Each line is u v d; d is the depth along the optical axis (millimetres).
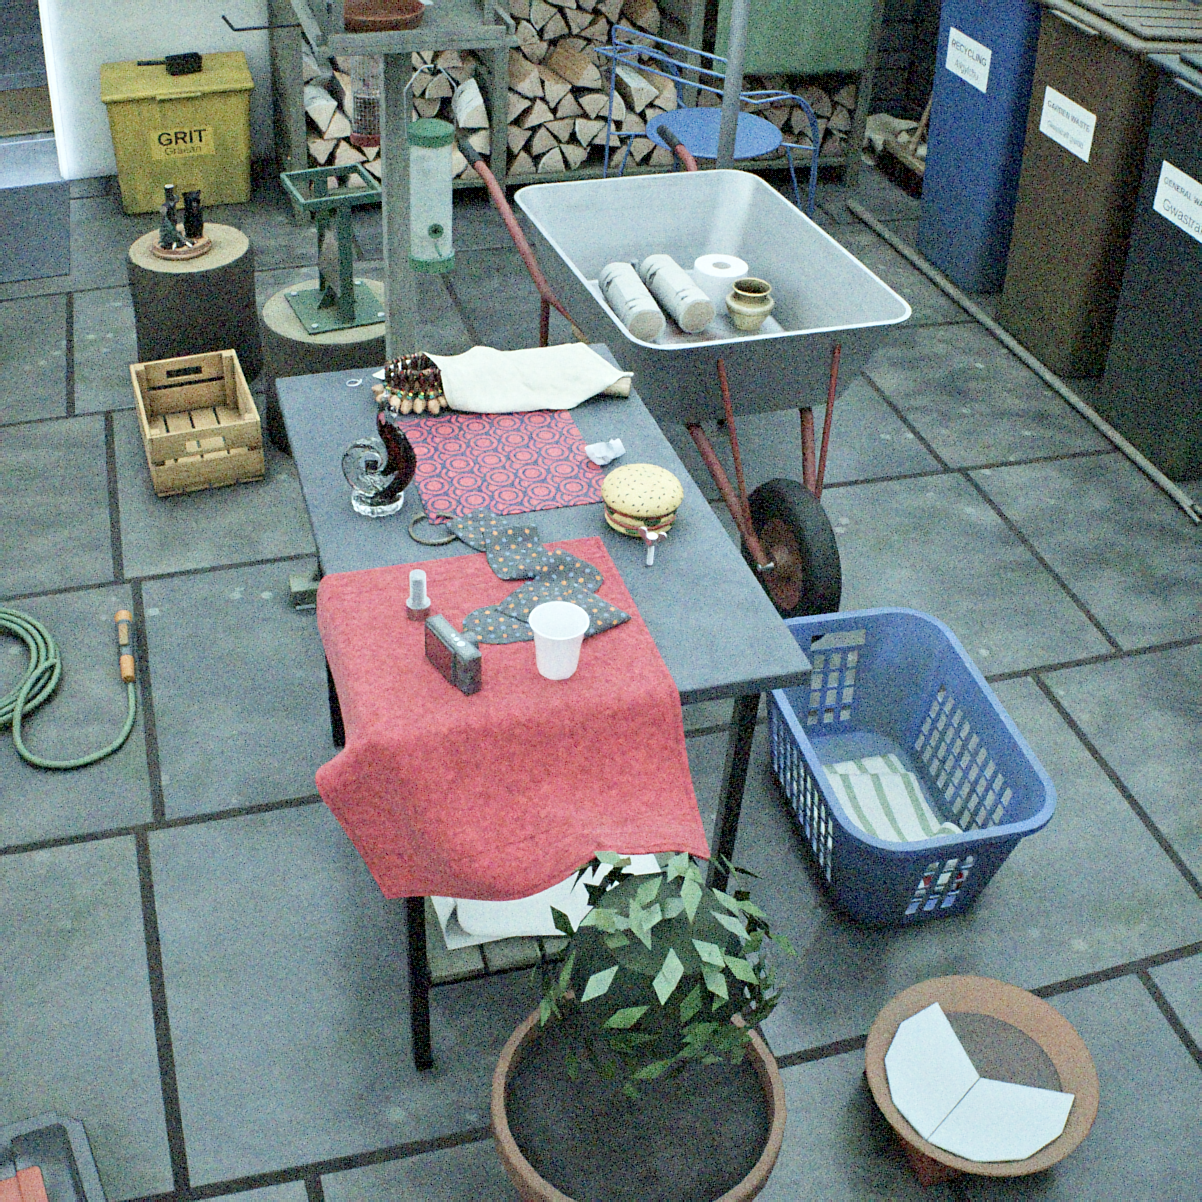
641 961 1545
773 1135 1776
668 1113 1824
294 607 3018
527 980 2310
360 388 2252
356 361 3277
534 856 1667
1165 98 3266
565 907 2122
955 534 3355
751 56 4556
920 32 5347
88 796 2566
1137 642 3075
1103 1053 2240
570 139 4723
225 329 3577
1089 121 3580
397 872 1746
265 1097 2110
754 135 4138
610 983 1561
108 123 4708
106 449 3462
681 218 3417
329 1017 2231
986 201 4184
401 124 2434
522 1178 1722
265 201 4673
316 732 2730
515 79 4504
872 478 3526
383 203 2550
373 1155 2049
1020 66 3885
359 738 1650
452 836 1668
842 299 3065
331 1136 2067
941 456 3623
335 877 2455
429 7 2338
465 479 2061
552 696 1706
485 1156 2057
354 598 1833
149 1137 2042
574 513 2012
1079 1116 2024
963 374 3973
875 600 3140
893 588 3177
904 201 4952
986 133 4072
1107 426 3742
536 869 1660
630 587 1887
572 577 1879
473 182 4617
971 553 3299
